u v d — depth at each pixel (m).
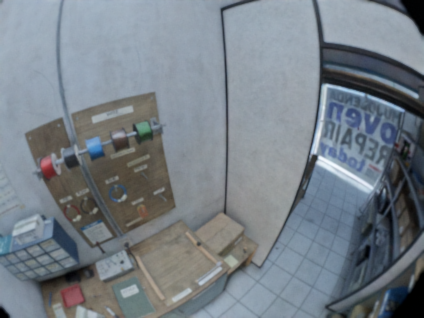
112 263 0.737
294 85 0.667
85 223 0.654
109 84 0.581
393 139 1.310
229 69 0.955
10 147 0.312
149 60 0.656
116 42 0.518
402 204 0.456
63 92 0.443
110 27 0.465
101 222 0.721
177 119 0.883
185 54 0.763
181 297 0.609
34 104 0.367
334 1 0.257
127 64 0.597
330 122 2.843
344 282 0.812
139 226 0.911
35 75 0.325
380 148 1.669
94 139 0.523
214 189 1.340
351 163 2.466
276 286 1.152
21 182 0.379
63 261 0.459
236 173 1.268
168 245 0.945
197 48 0.792
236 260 1.135
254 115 0.946
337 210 1.875
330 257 1.227
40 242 0.365
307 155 0.739
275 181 0.976
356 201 1.881
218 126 1.118
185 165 1.036
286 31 0.556
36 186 0.447
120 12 0.454
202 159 1.122
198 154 1.080
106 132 0.627
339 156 2.775
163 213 1.013
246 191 1.239
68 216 0.577
